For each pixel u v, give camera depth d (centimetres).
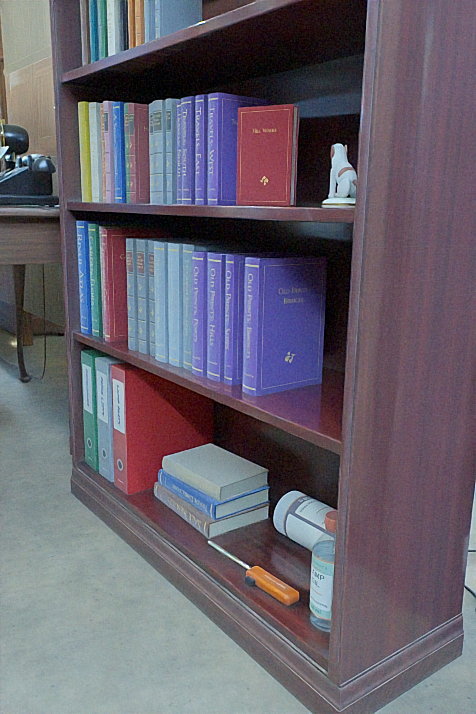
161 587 133.6
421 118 82.5
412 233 86.0
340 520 90.3
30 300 331.7
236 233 151.0
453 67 84.3
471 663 113.5
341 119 120.7
